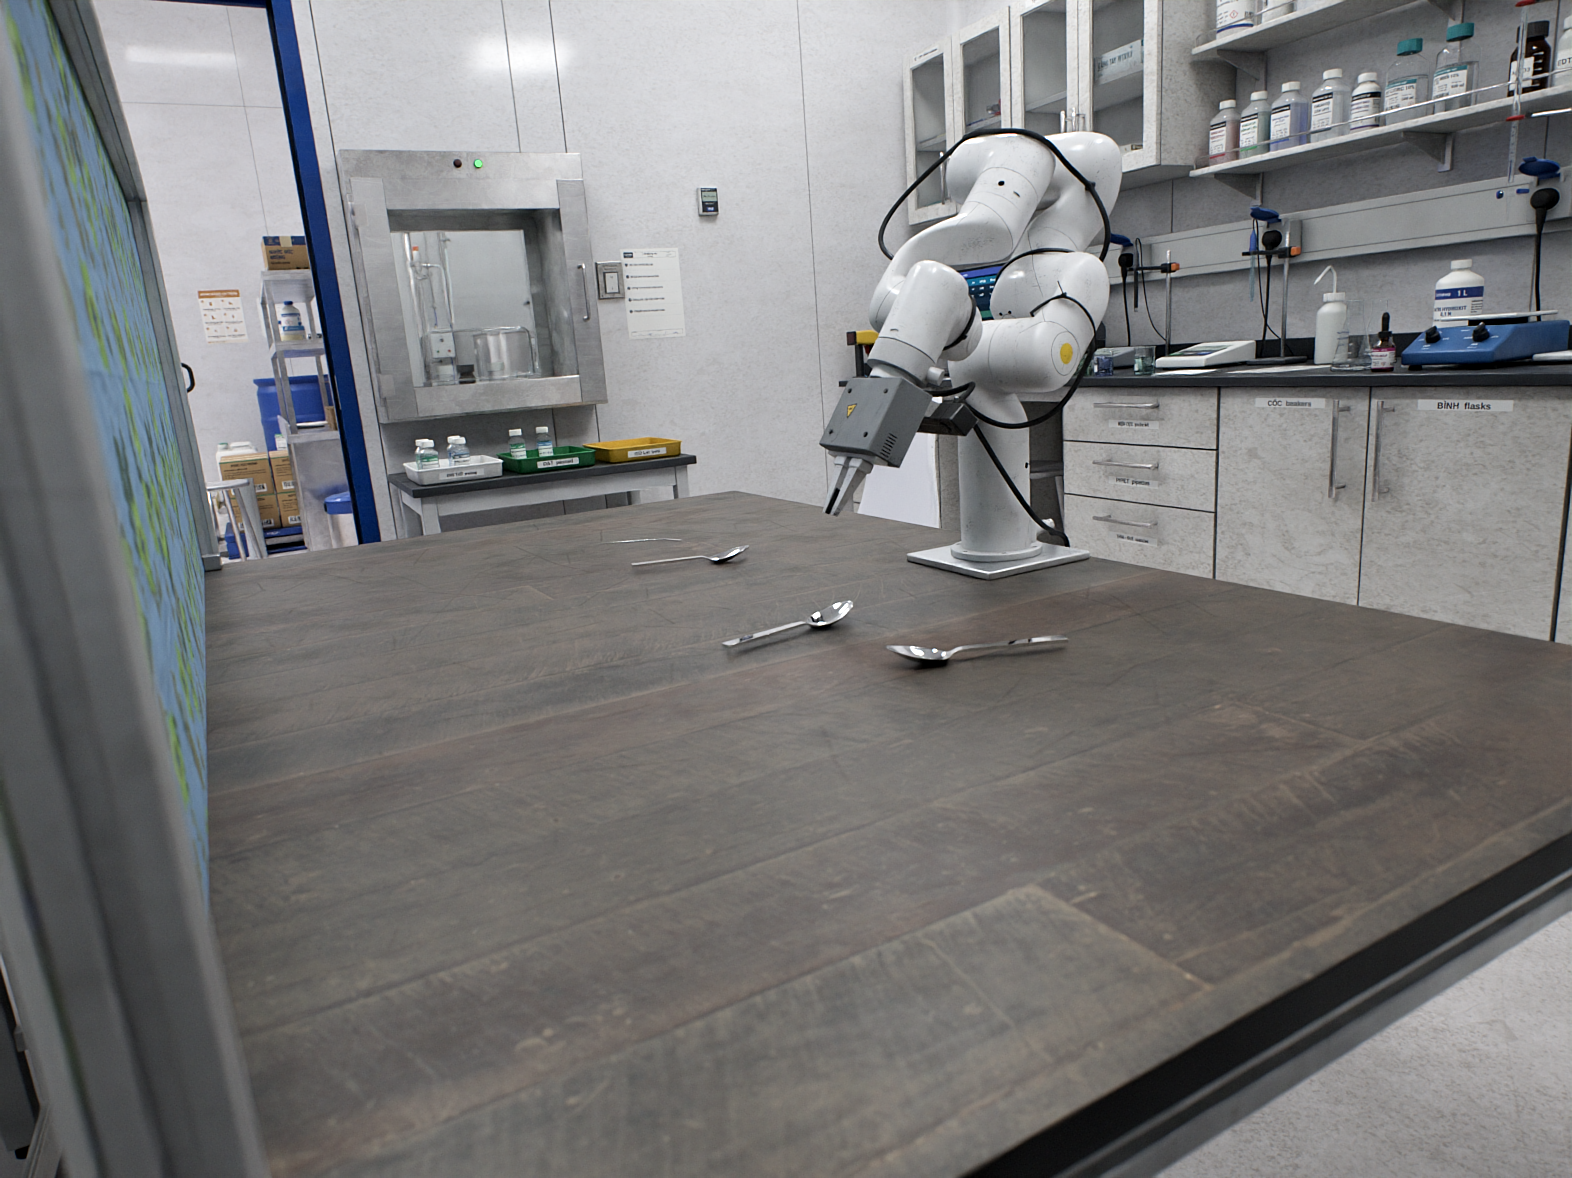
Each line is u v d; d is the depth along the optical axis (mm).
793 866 623
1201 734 775
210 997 243
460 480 2795
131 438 765
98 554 217
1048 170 1297
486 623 1278
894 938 540
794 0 3548
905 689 923
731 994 503
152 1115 246
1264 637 996
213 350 8324
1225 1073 461
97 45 925
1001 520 1363
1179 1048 443
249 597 1544
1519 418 1808
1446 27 2368
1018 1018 470
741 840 661
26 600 217
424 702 987
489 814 727
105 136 1247
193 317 8221
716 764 786
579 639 1172
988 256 1301
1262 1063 508
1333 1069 1417
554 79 3230
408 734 902
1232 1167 1266
